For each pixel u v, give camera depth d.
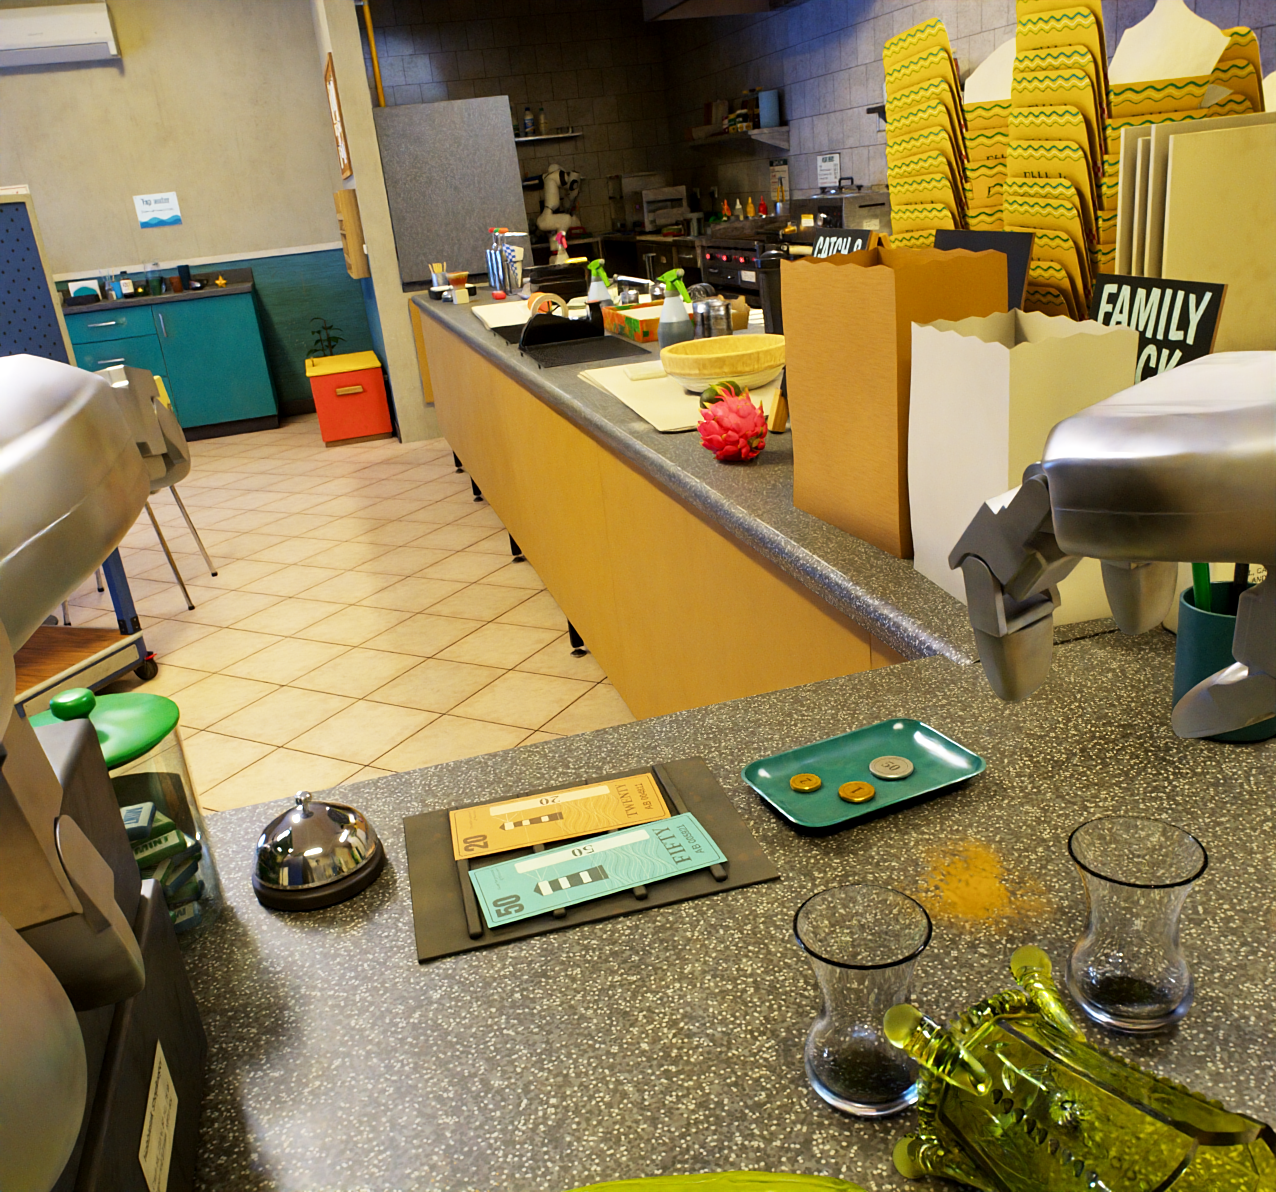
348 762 2.872
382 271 6.327
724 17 7.787
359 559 4.536
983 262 1.151
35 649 3.433
